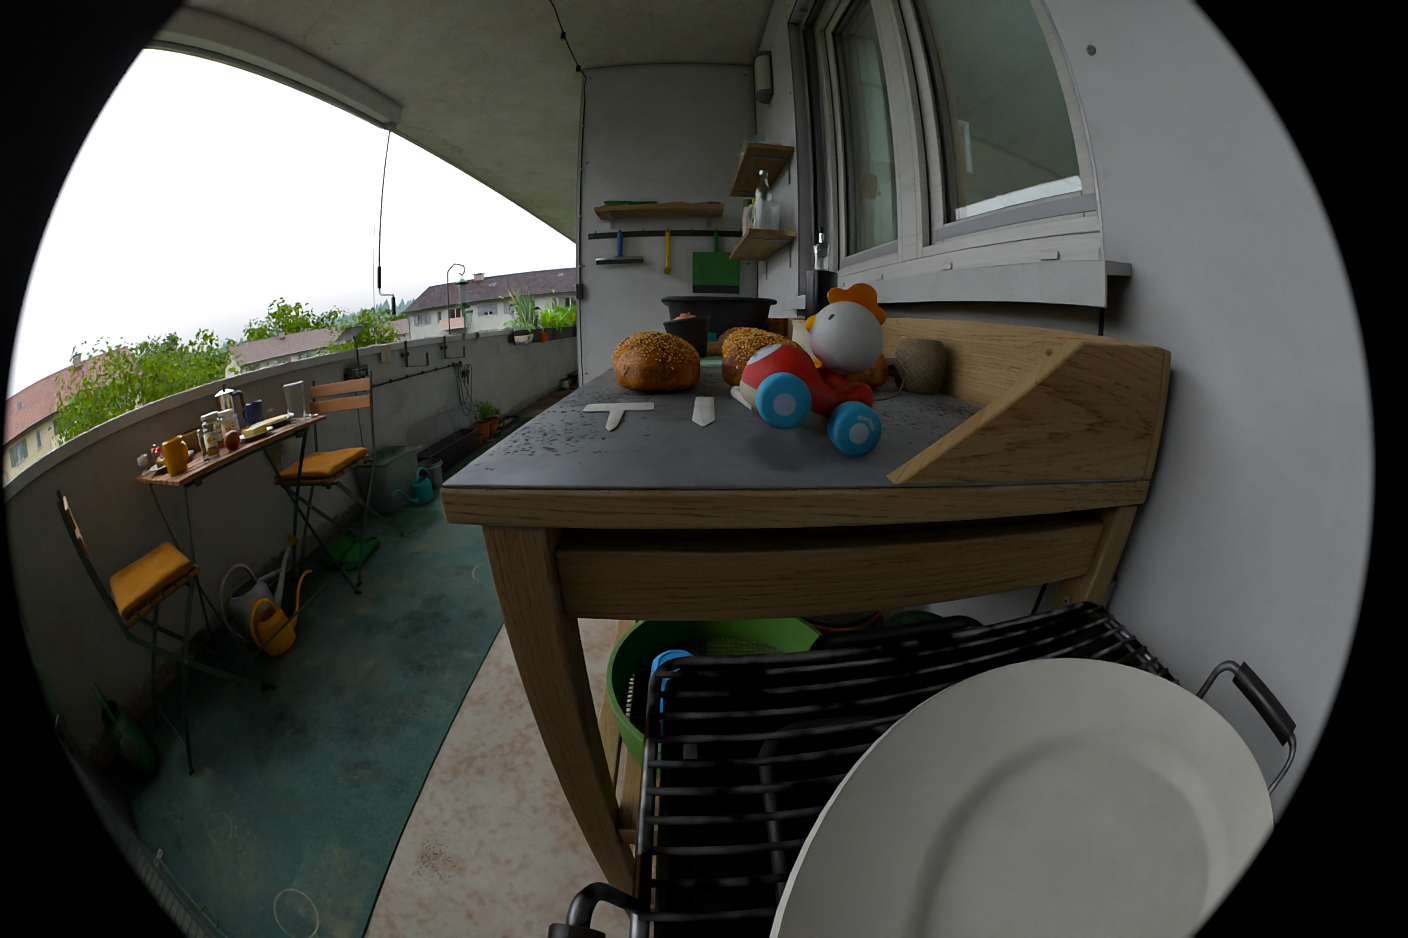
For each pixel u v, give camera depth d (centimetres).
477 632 125.8
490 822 64.6
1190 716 6.8
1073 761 9.4
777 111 136.1
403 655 109.5
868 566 22.1
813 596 22.7
